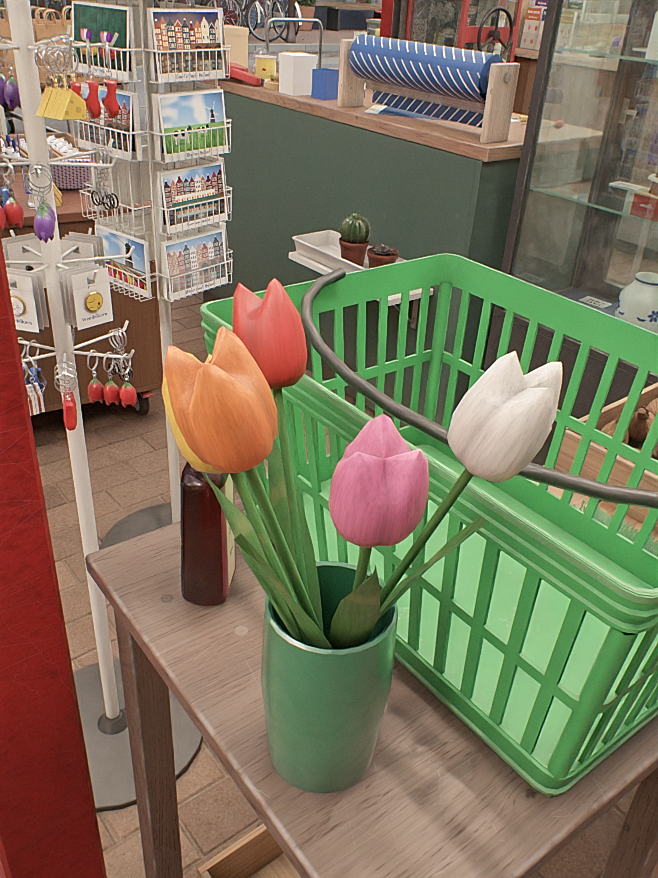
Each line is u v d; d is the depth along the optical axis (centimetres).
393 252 217.5
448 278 81.2
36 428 239.4
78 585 181.3
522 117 228.5
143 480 218.5
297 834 48.0
